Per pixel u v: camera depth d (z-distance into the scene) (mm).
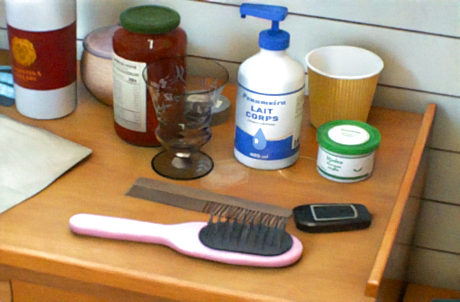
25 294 1101
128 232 1098
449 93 1344
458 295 1503
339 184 1216
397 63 1341
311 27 1346
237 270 1073
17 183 1189
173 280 1025
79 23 1436
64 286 1064
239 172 1231
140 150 1266
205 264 1080
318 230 1128
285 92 1175
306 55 1370
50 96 1297
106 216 1120
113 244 1104
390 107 1379
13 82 1311
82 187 1193
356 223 1133
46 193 1180
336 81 1258
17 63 1278
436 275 1510
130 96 1229
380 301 1106
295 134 1220
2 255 1064
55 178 1197
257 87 1173
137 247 1101
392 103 1375
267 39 1159
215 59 1414
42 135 1226
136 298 1046
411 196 1229
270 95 1174
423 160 1312
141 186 1193
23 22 1237
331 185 1214
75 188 1191
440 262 1495
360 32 1331
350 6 1315
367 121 1344
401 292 1483
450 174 1410
